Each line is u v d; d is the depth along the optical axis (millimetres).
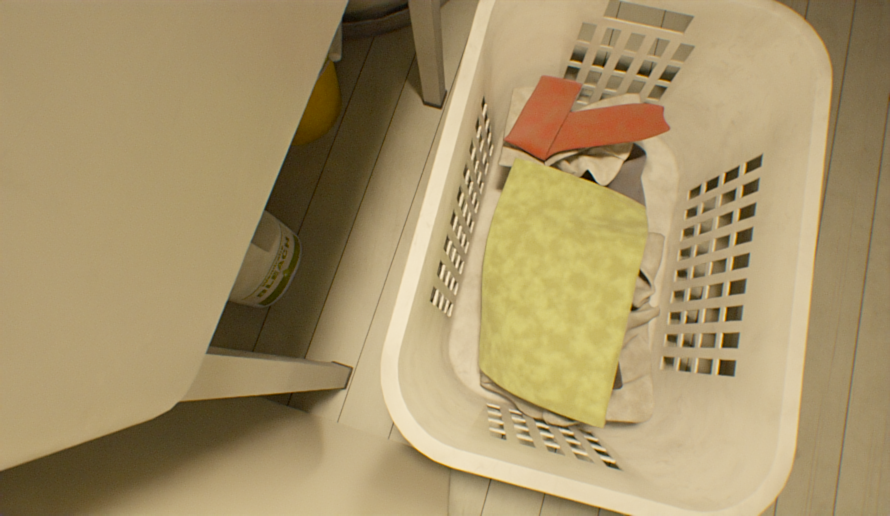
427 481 573
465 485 762
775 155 634
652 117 712
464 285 824
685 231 847
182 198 220
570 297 648
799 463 767
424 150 881
